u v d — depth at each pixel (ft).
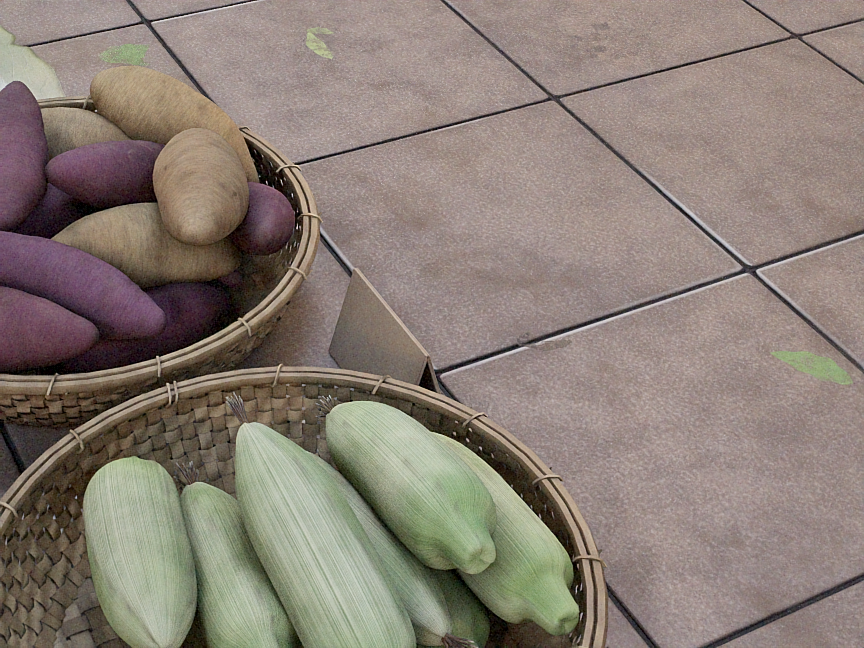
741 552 3.258
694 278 4.016
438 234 4.117
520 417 3.559
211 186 3.398
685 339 3.814
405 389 3.248
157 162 3.560
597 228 4.174
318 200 4.216
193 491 2.968
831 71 4.927
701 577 3.197
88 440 3.094
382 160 4.390
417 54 4.887
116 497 2.815
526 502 3.135
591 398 3.623
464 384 3.641
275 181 3.974
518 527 2.839
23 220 3.511
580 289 3.955
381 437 2.887
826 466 3.478
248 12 5.055
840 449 3.525
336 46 4.903
